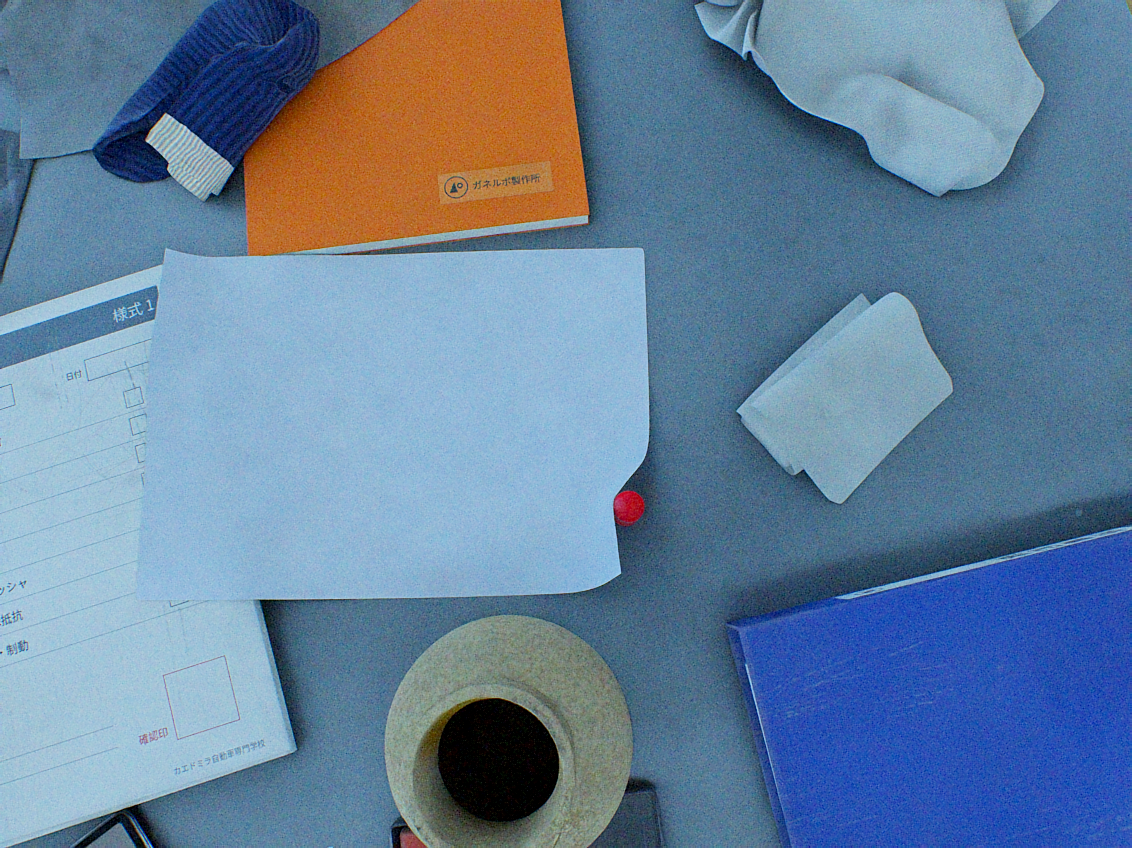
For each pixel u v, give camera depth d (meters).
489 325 0.469
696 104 0.493
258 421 0.455
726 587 0.439
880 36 0.468
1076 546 0.400
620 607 0.438
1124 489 0.444
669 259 0.475
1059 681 0.392
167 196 0.489
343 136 0.479
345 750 0.427
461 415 0.459
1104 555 0.399
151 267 0.481
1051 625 0.395
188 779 0.413
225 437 0.447
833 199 0.480
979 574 0.398
